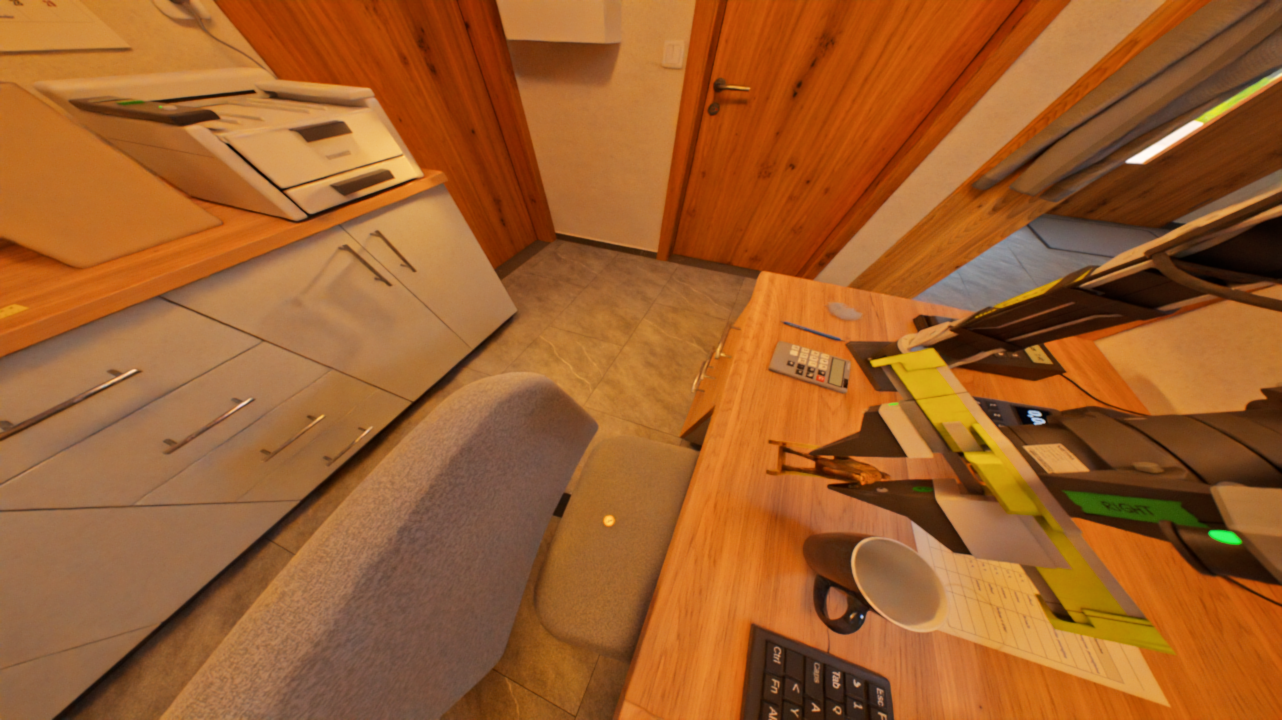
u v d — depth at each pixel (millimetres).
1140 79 770
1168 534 86
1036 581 150
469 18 1146
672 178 1488
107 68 569
